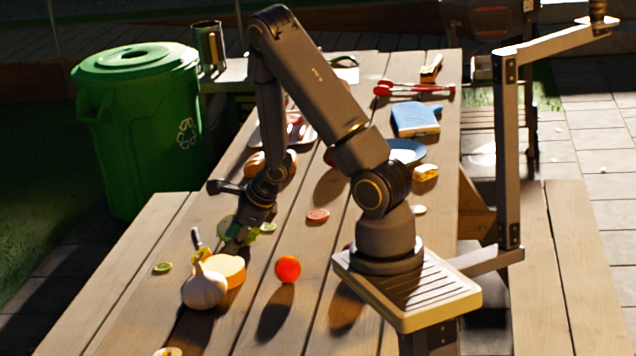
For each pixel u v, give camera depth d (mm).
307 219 2350
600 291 2455
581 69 5782
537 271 2589
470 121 4632
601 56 5999
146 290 2089
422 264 1554
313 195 2493
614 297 2420
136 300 2050
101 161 4189
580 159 4446
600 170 4300
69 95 6287
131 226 3158
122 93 3949
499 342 3071
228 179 2663
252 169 2643
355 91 3325
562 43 1557
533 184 3142
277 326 1888
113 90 3936
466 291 1459
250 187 1777
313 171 2653
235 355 1804
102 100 3942
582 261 2615
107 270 2867
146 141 4063
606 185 4139
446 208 2331
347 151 1490
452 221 2258
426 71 3314
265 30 1513
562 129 4845
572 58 6031
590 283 2499
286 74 1514
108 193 4256
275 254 2190
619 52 5997
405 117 2939
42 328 3462
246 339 1854
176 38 6670
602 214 3872
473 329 3161
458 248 3725
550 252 2684
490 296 3352
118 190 4203
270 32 1515
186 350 1838
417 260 1539
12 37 6988
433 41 6582
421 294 1462
